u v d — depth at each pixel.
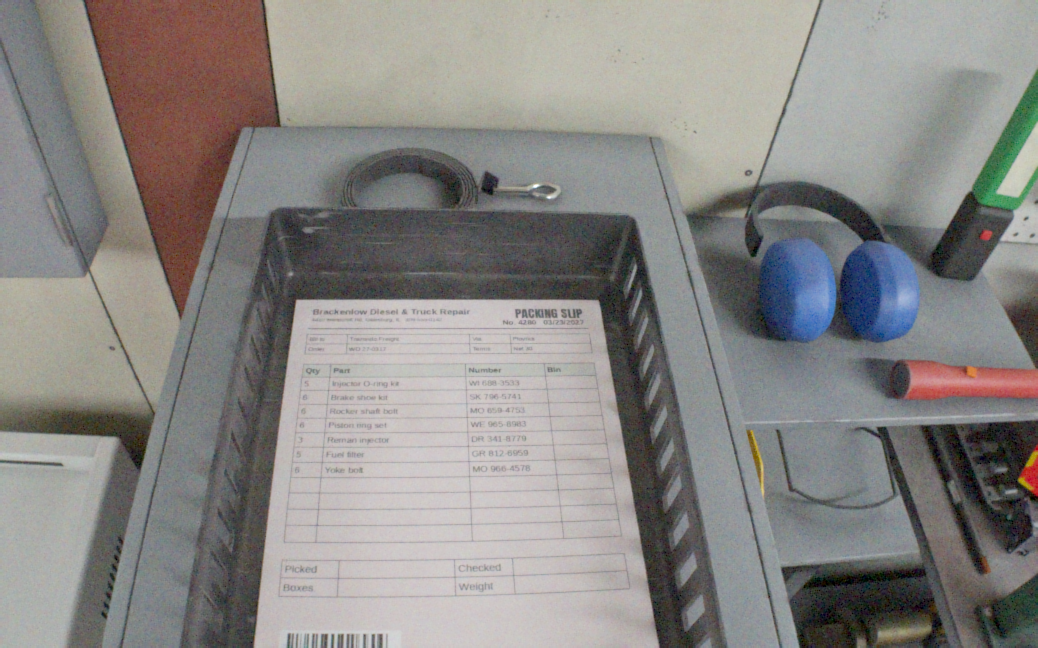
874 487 0.957
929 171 0.778
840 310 0.737
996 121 0.729
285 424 0.482
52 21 0.595
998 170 0.676
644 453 0.490
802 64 0.678
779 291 0.664
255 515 0.440
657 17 0.639
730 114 0.718
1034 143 0.646
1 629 0.743
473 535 0.444
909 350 0.710
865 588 1.599
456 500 0.458
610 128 0.725
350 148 0.678
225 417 0.412
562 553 0.441
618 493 0.470
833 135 0.740
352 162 0.665
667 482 0.447
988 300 0.768
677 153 0.750
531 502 0.462
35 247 0.676
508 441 0.488
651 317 0.495
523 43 0.653
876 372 0.689
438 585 0.422
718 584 0.439
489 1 0.621
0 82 0.543
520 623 0.410
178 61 0.638
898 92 0.702
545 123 0.717
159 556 0.420
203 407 0.490
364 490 0.457
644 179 0.681
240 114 0.686
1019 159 0.662
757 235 0.713
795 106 0.713
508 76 0.677
